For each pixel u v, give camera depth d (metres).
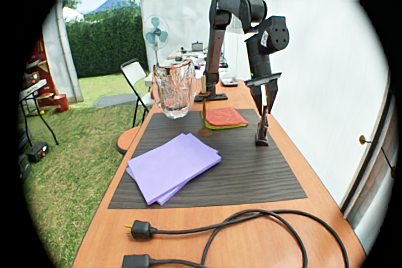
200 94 0.572
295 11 0.555
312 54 0.488
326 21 0.409
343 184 0.386
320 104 0.470
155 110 0.833
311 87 0.508
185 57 2.173
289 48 0.625
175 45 2.890
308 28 0.493
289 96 0.652
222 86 1.119
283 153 0.534
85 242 0.313
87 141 2.057
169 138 0.622
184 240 0.325
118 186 0.438
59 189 1.393
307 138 0.545
